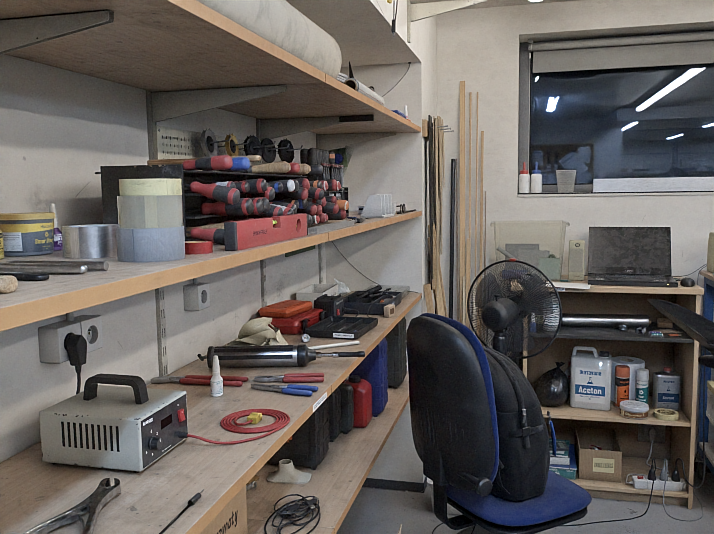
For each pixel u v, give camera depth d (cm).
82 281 79.2
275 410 147.5
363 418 242.0
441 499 208.7
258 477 202.0
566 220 347.7
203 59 129.5
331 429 229.2
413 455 324.9
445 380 195.5
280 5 144.1
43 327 133.2
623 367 322.1
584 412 318.2
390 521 298.2
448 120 356.8
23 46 98.3
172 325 184.4
